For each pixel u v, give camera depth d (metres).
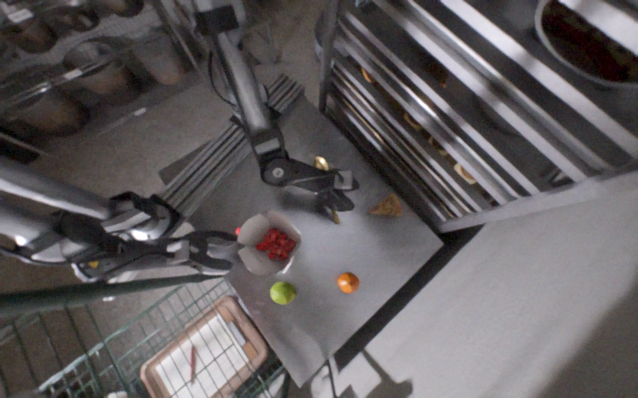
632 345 0.241
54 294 0.281
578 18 0.415
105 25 1.562
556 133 0.368
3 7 1.218
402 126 0.637
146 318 1.428
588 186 0.340
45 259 0.359
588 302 0.312
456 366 0.374
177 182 0.705
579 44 0.428
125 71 1.581
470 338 0.403
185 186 0.697
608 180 0.317
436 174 0.678
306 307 0.640
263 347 0.880
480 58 0.386
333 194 0.569
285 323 0.625
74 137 1.776
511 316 0.382
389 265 0.687
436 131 0.548
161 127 1.843
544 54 0.327
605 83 0.370
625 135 0.296
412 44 0.621
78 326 1.396
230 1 0.317
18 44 1.225
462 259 0.682
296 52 2.162
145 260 0.446
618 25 0.252
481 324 0.413
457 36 0.399
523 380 0.286
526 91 0.399
